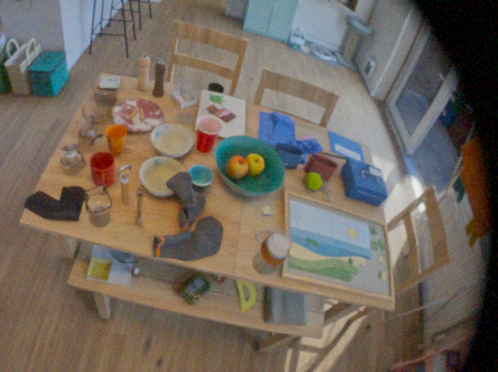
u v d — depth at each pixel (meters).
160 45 2.943
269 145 1.225
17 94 2.516
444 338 1.214
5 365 1.489
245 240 1.024
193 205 1.004
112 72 2.667
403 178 2.219
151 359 1.539
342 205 1.107
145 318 1.644
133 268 1.295
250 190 1.103
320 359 1.507
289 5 2.723
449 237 1.372
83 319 1.634
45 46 2.468
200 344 1.577
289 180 1.154
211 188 1.122
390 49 2.276
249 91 2.604
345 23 2.881
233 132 1.246
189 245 0.997
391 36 2.197
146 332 1.608
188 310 1.213
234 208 1.083
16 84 2.415
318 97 1.345
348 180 1.115
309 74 2.883
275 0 2.737
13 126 2.320
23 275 1.741
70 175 1.138
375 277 0.946
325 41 3.259
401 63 2.275
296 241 1.014
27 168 2.112
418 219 1.883
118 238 1.020
